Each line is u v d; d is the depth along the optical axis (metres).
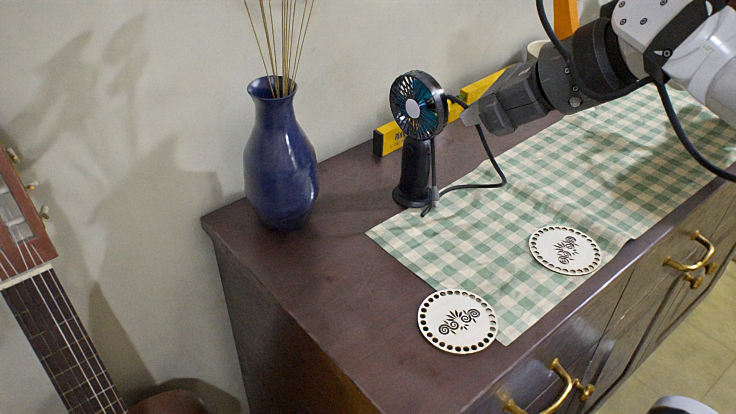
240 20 0.733
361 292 0.744
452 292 0.742
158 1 0.652
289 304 0.726
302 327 0.701
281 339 0.830
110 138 0.700
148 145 0.739
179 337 0.969
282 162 0.735
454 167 0.960
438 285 0.754
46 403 0.852
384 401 0.625
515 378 0.703
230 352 1.086
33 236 0.618
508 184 0.918
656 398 1.531
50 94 0.628
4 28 0.568
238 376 1.145
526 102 0.648
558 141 1.025
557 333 0.718
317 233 0.829
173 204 0.814
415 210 0.871
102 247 0.774
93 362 0.694
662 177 0.947
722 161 0.985
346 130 0.977
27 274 0.607
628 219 0.864
